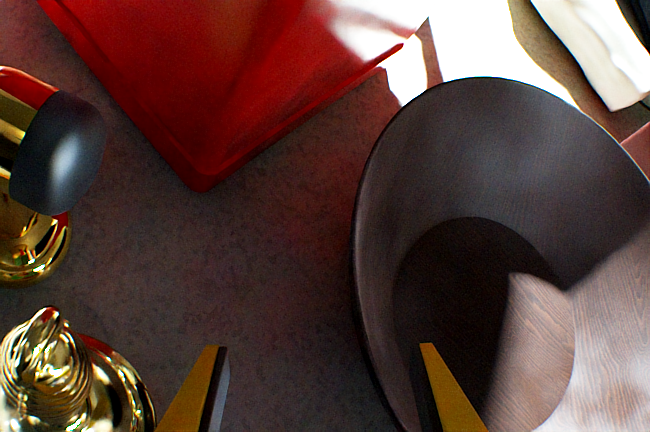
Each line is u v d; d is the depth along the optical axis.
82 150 0.122
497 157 0.255
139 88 0.200
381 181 0.209
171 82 0.184
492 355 0.235
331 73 0.215
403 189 0.228
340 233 0.233
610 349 0.248
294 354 0.205
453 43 0.310
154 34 0.175
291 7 0.136
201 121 0.185
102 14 0.190
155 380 0.182
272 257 0.217
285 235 0.223
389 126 0.196
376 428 0.205
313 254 0.224
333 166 0.245
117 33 0.190
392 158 0.212
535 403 0.233
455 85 0.221
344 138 0.253
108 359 0.143
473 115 0.238
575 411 0.234
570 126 0.251
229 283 0.207
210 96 0.174
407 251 0.239
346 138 0.253
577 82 0.347
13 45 0.209
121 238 0.197
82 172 0.125
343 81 0.242
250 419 0.189
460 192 0.254
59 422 0.097
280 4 0.135
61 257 0.182
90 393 0.124
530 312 0.252
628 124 0.354
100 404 0.125
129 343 0.184
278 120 0.215
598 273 0.262
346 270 0.227
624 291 0.255
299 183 0.235
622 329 0.249
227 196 0.220
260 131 0.208
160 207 0.208
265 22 0.141
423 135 0.225
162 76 0.185
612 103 0.332
